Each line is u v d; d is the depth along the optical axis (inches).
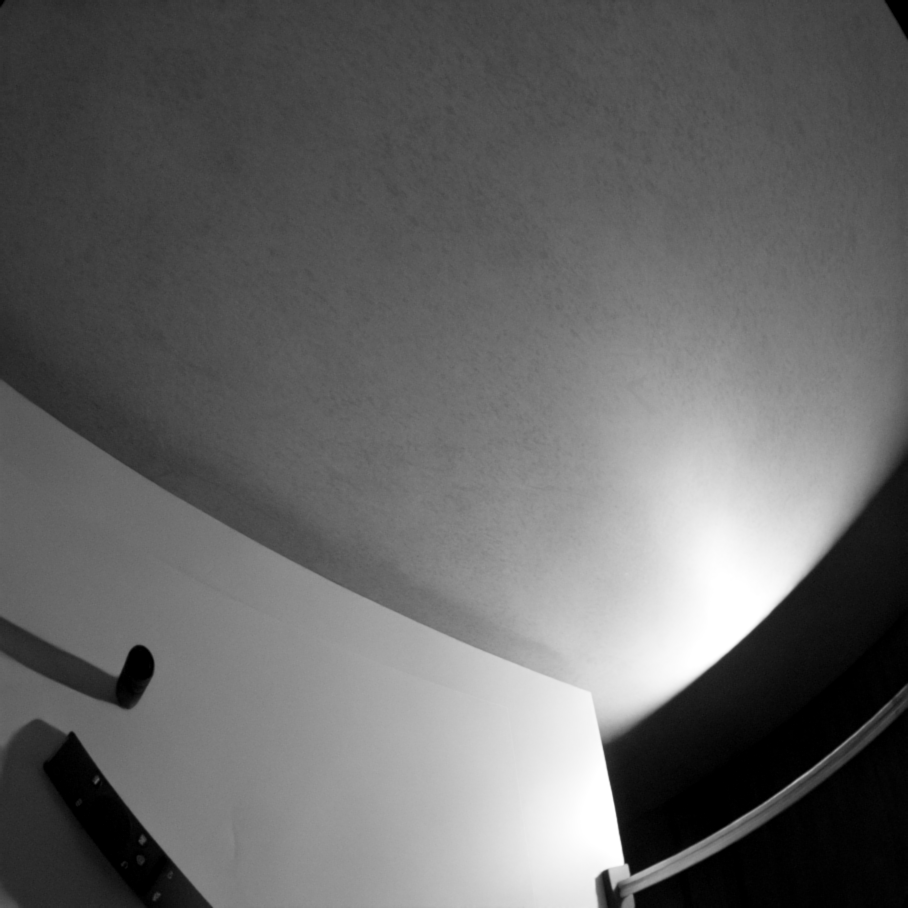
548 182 13.37
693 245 14.86
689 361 17.77
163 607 14.34
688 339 17.15
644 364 17.64
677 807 77.10
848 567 32.38
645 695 37.11
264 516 19.76
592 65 11.35
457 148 12.56
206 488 18.46
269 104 11.06
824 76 10.83
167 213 12.15
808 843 73.29
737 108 11.95
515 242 14.41
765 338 17.43
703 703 42.23
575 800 24.63
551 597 25.83
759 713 51.48
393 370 16.58
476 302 15.48
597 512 22.24
